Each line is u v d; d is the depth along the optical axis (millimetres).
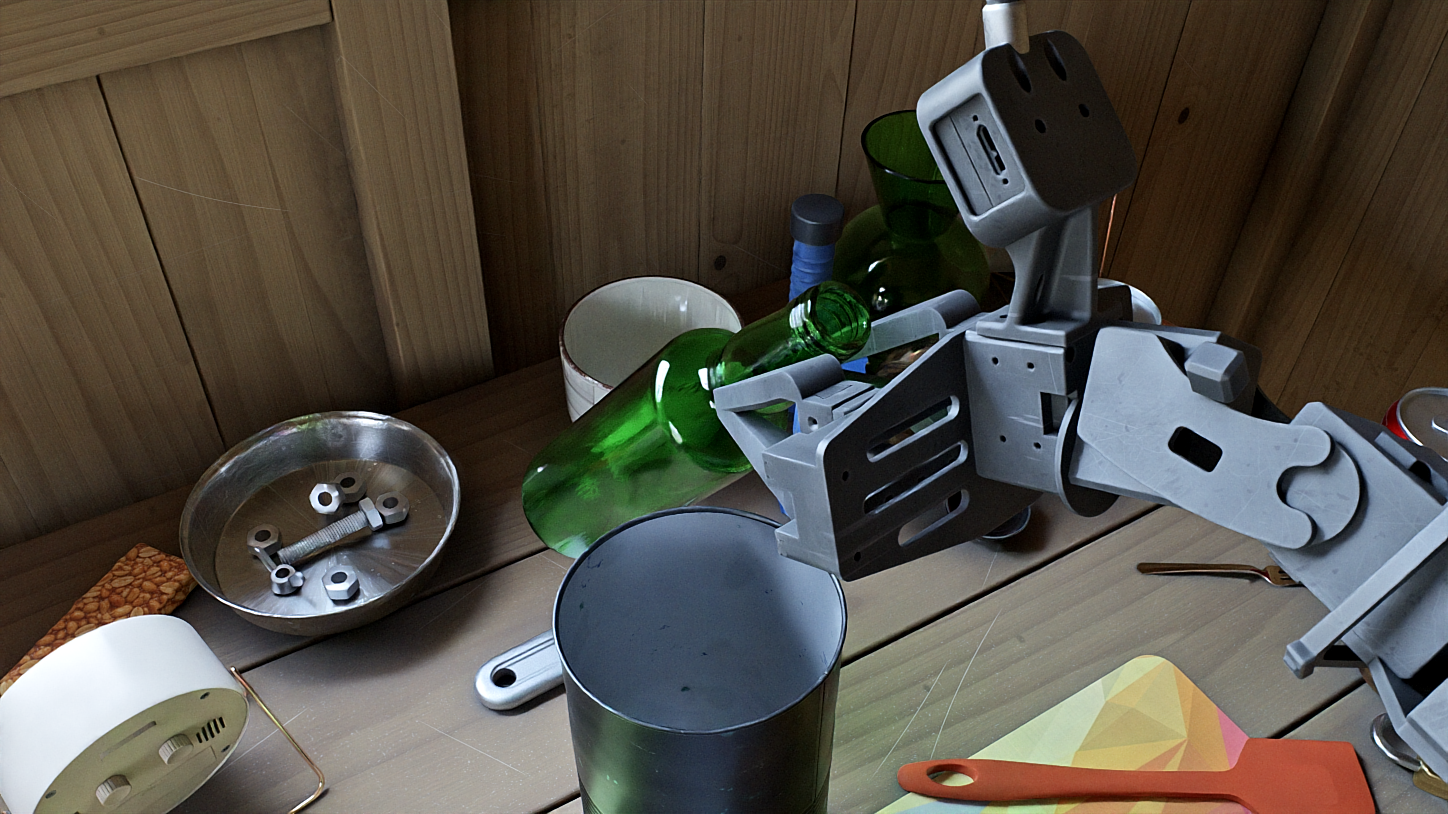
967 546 711
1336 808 586
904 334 420
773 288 881
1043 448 342
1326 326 1277
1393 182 1153
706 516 461
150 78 613
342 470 723
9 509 725
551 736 613
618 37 743
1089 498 345
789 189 899
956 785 596
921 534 355
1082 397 335
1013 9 310
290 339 756
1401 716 242
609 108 772
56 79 551
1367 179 1175
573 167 787
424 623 660
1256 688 645
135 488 763
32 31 533
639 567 470
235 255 700
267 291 726
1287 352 1332
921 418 368
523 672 629
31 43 536
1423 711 236
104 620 636
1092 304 329
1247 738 619
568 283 846
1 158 598
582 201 808
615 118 780
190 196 664
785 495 393
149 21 557
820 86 851
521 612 667
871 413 330
